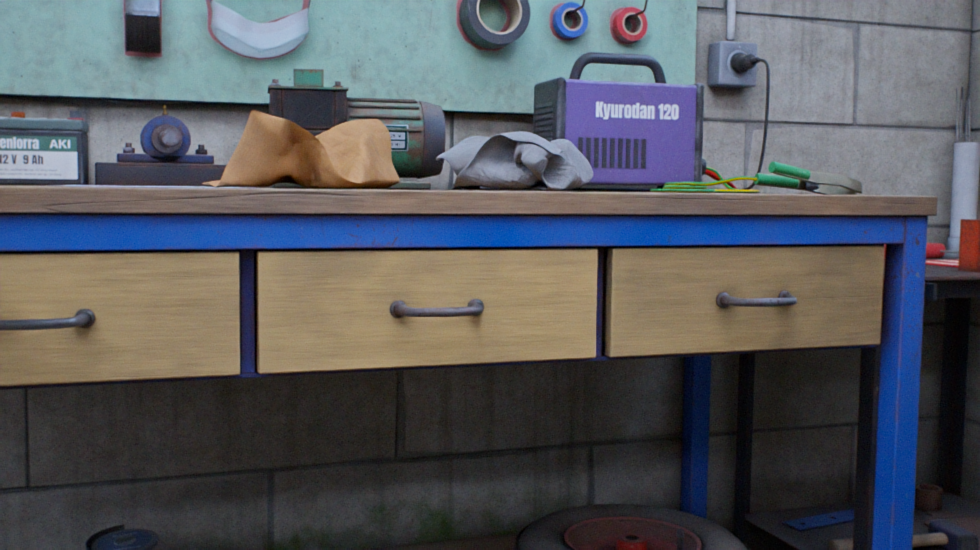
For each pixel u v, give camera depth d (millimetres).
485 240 1204
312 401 1764
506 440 1888
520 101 1804
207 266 1107
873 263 1394
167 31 1604
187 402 1696
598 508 1773
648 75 1882
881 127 2110
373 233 1160
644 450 1985
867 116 2091
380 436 1809
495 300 1219
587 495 1952
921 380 2191
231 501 1731
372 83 1716
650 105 1690
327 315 1154
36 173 1420
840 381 2122
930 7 2122
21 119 1409
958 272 1689
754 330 1341
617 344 1277
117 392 1658
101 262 1071
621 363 1954
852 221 1373
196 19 1616
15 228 1038
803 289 1361
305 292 1144
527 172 1261
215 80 1633
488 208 1194
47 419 1627
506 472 1893
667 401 1993
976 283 1671
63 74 1560
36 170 1420
